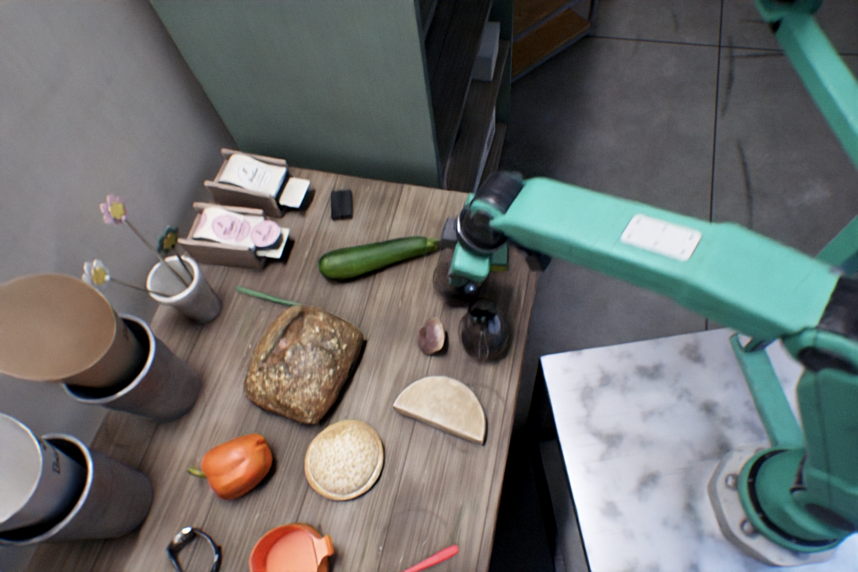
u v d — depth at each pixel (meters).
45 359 0.734
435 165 1.050
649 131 2.189
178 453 0.881
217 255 0.986
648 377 1.038
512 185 0.647
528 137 2.228
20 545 0.679
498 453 0.839
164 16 0.889
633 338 1.834
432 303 0.954
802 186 2.026
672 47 2.363
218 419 0.898
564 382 1.046
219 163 1.170
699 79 2.277
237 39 0.894
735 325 0.531
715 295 0.514
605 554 0.921
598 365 1.055
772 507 0.805
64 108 0.807
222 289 1.000
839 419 0.548
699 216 2.009
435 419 0.838
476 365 0.900
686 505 0.942
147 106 0.956
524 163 2.175
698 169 2.094
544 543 1.599
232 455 0.797
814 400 0.547
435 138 1.002
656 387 1.029
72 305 0.746
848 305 0.485
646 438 0.992
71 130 0.823
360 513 0.820
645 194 2.067
